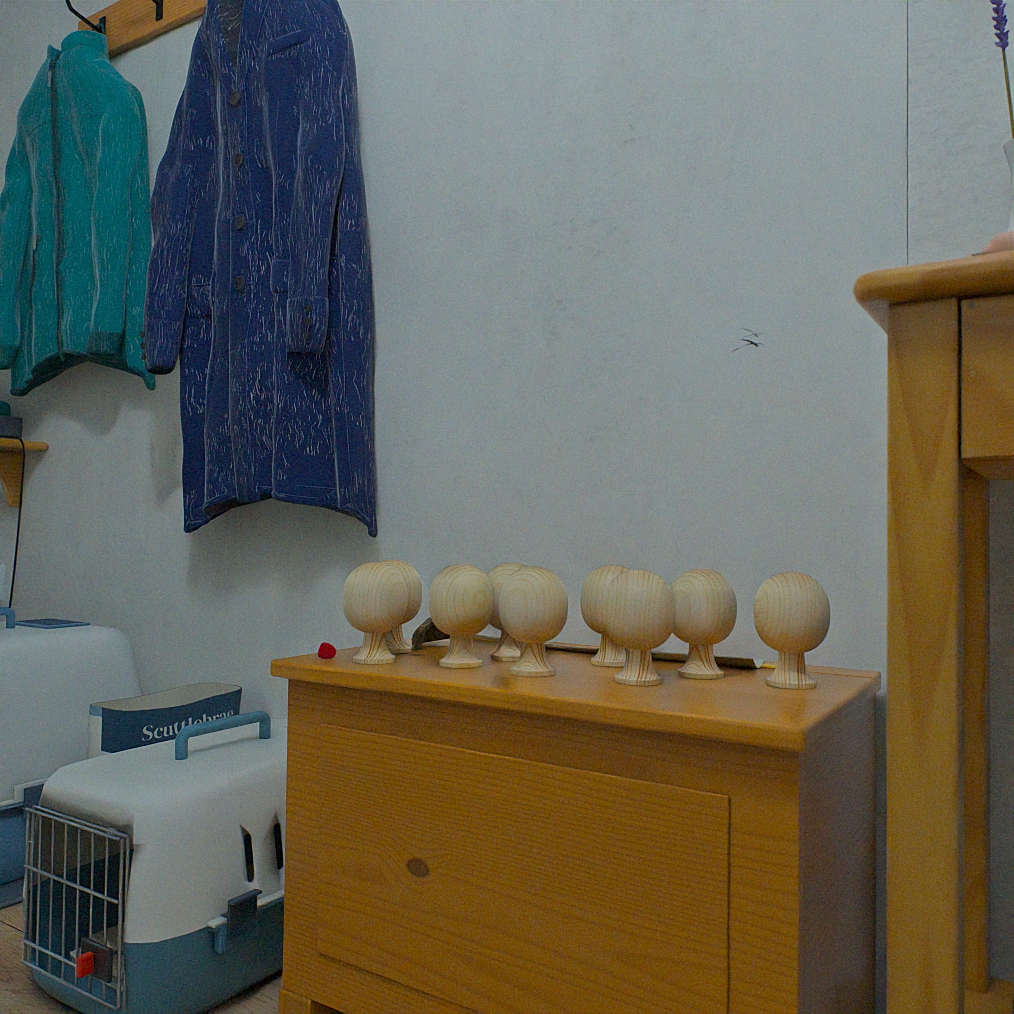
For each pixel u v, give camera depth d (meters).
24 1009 1.114
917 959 0.615
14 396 2.127
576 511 1.288
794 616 0.903
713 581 0.967
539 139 1.341
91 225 1.756
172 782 1.109
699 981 0.790
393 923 0.981
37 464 2.064
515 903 0.896
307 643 1.575
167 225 1.576
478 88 1.405
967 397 0.610
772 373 1.139
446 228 1.432
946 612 0.612
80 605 1.954
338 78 1.407
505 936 0.901
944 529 0.614
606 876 0.842
